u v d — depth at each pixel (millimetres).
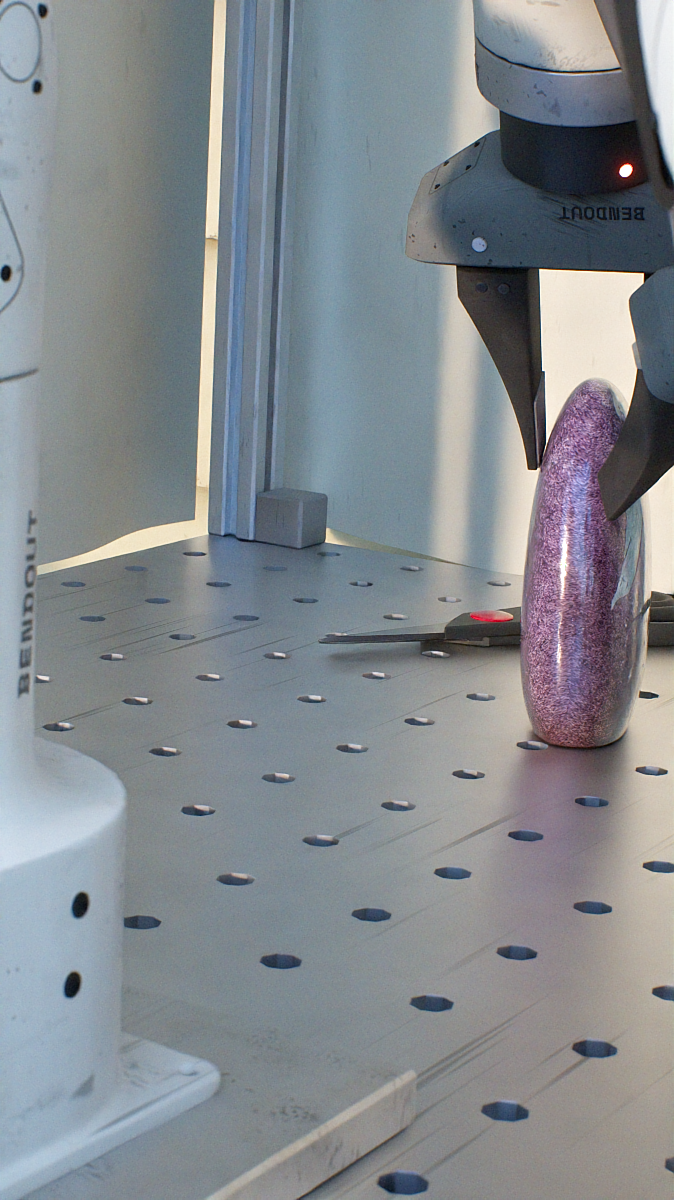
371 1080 599
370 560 1283
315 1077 599
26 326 525
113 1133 554
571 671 930
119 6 1226
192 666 1049
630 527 935
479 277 902
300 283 1348
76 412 1240
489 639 1106
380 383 1311
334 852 816
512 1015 684
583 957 731
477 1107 623
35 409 537
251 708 987
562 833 847
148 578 1215
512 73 830
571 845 835
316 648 1091
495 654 1095
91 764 588
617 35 784
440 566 1277
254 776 896
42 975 528
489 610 1123
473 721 984
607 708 939
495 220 877
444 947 734
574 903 778
